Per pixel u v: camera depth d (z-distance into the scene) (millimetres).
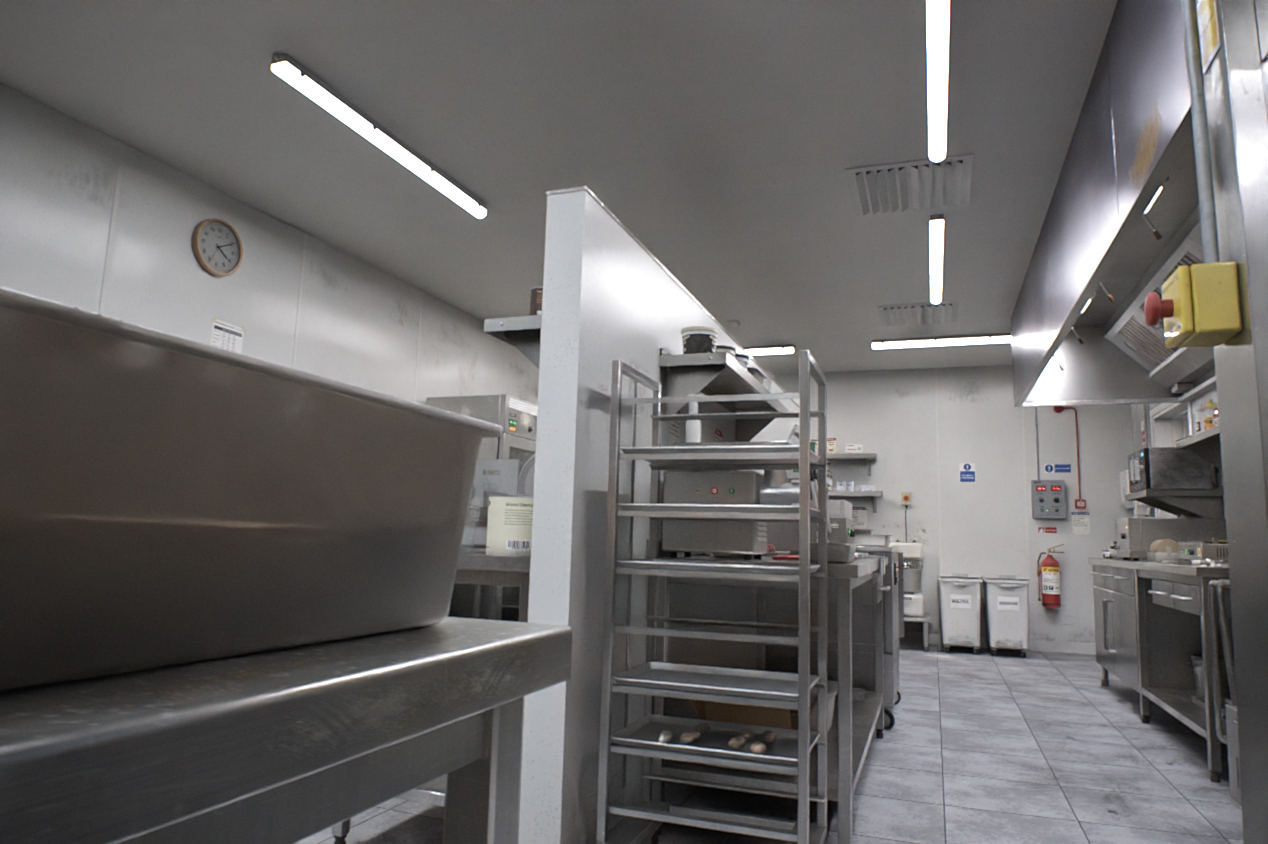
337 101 3296
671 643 2979
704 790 3089
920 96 3204
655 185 4108
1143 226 4144
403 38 2922
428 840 2499
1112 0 2586
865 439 8295
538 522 2214
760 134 3554
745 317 6511
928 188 3977
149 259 3899
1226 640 2795
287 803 380
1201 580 3427
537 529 2212
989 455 7861
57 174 3476
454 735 515
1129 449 7443
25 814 238
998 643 7017
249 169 4038
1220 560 3855
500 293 6050
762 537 2786
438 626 582
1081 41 2808
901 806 2952
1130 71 2457
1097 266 3047
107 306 3690
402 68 3116
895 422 8215
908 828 2722
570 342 2257
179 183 4065
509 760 565
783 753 2145
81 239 3576
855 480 8273
